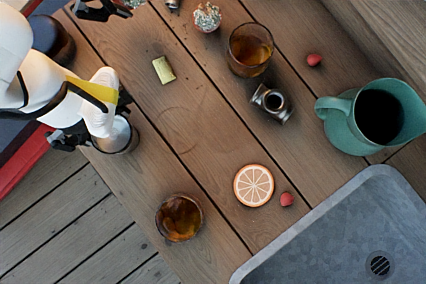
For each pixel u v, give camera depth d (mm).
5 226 1730
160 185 860
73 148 711
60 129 609
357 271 1013
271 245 852
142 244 1703
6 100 452
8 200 1710
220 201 859
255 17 883
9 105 459
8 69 432
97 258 1698
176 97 871
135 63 875
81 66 874
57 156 1721
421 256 1004
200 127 868
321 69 877
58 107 541
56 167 1719
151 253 1701
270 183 855
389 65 820
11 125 1477
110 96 576
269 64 877
